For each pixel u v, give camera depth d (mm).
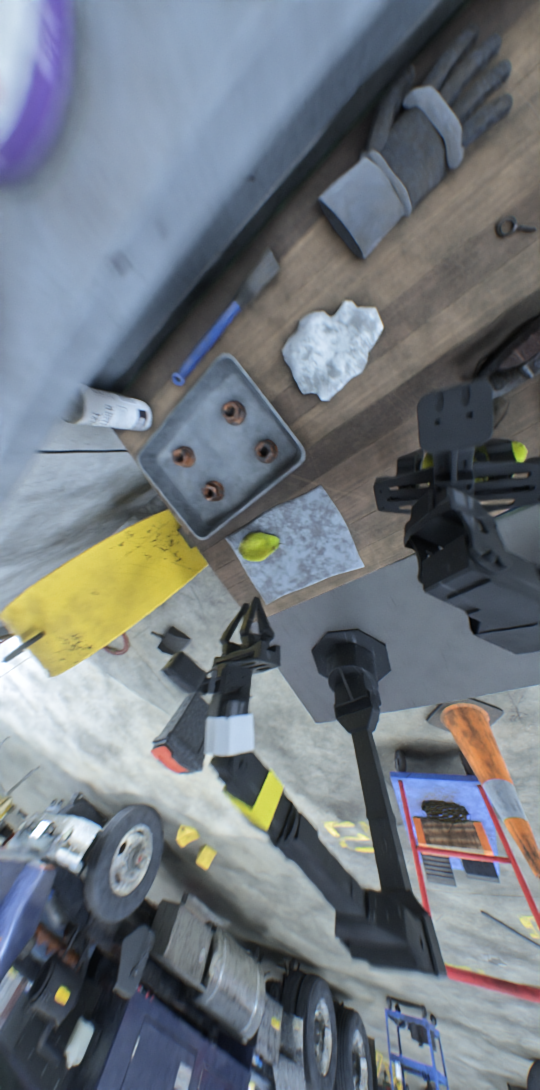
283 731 2044
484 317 331
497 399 356
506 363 322
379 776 403
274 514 512
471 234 308
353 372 387
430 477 233
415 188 297
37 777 4571
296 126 295
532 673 529
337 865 257
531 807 1607
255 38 67
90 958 2746
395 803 1964
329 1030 3416
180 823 3300
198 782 2746
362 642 616
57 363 127
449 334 349
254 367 437
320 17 69
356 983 3687
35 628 733
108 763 3300
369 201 307
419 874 1161
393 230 329
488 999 2710
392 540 464
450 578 162
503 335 332
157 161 83
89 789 3901
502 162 278
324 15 69
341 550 496
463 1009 2993
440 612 547
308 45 74
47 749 3848
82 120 84
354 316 353
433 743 1662
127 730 2810
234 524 546
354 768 1958
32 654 801
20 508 754
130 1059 2056
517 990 799
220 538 567
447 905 2254
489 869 1450
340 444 438
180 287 414
